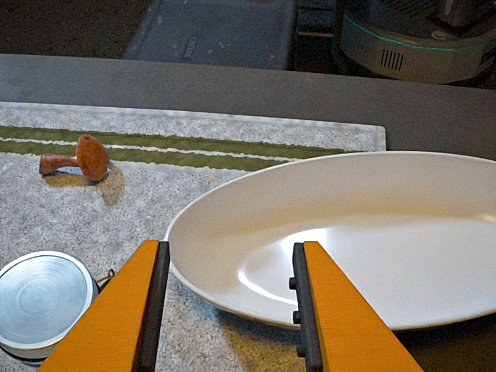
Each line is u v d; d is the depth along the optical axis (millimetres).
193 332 342
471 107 484
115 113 481
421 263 364
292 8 1231
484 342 336
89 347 81
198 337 340
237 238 376
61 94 507
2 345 239
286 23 1189
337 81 510
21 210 410
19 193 422
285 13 1216
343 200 393
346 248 373
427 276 357
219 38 1162
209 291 341
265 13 1225
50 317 247
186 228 352
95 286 263
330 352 82
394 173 387
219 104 492
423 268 361
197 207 355
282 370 324
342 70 1639
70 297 254
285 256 370
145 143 454
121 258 380
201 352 333
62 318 247
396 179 390
